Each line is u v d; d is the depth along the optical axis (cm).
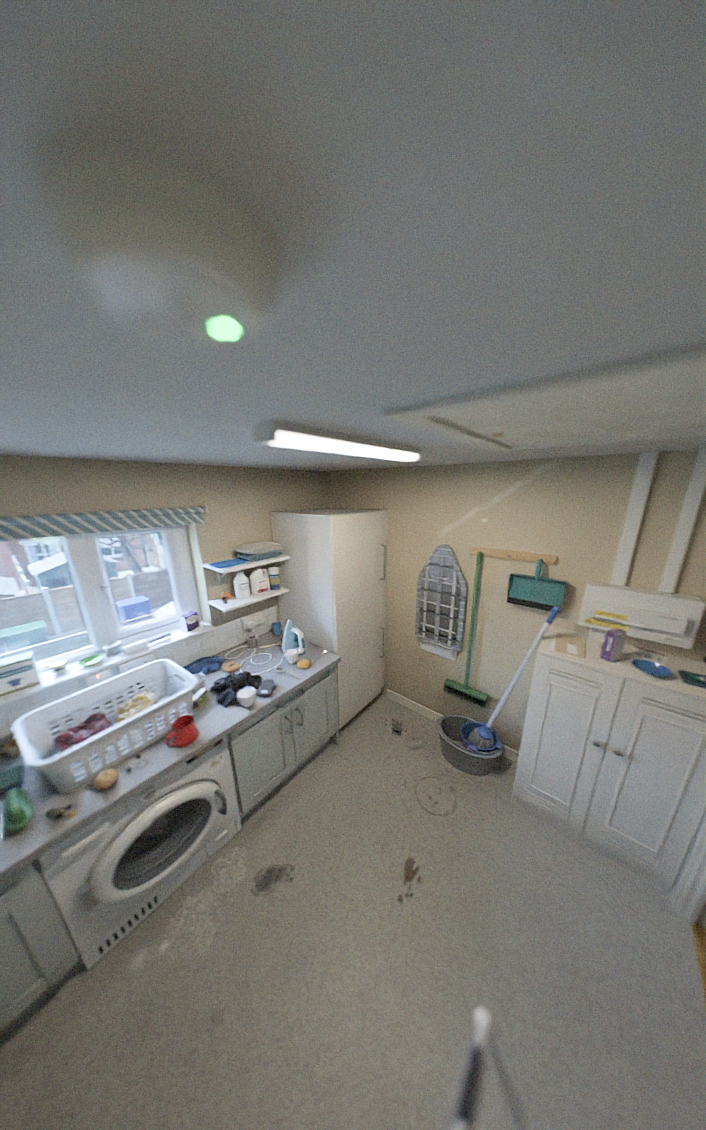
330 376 36.0
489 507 165.1
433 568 190.6
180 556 173.0
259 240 15.7
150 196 12.7
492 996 101.6
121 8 8.4
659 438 77.8
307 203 14.2
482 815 157.7
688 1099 84.3
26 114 10.7
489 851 142.1
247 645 194.9
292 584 199.6
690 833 115.6
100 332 25.5
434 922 119.0
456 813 158.8
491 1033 42.0
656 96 10.4
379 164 12.5
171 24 8.7
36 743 111.9
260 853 142.1
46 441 81.0
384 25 8.7
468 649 186.3
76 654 145.1
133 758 113.8
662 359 31.0
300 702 166.1
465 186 13.4
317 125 11.1
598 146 11.9
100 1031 95.7
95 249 13.7
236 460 138.9
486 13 8.5
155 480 145.9
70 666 139.9
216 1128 81.0
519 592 160.1
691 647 126.8
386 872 134.7
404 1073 88.4
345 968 107.8
